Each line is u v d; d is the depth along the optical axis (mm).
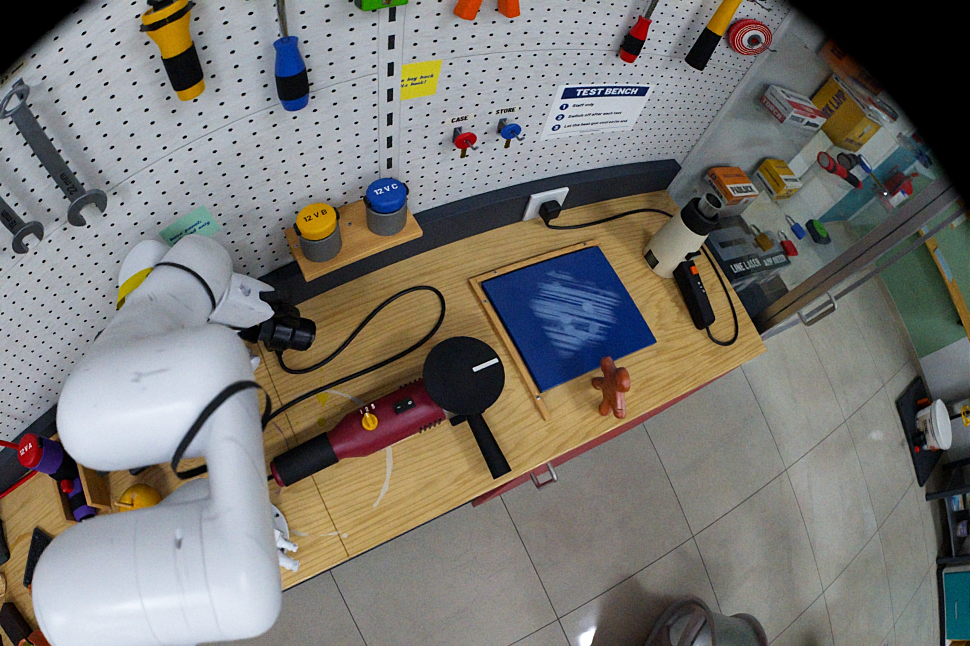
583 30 432
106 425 268
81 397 260
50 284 479
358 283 893
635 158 849
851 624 1842
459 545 1758
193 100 358
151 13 182
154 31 203
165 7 182
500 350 897
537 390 881
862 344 2028
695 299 886
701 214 733
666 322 930
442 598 1736
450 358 776
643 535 1805
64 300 528
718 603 1800
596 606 1767
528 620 1747
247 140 470
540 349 885
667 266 894
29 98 184
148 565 253
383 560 1736
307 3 287
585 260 914
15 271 404
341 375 873
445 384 772
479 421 827
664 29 422
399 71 455
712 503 1839
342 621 1705
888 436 1980
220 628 272
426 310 896
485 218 868
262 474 303
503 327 902
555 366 884
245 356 313
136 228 504
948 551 1972
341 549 843
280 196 611
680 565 1804
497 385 777
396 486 860
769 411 1907
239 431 283
